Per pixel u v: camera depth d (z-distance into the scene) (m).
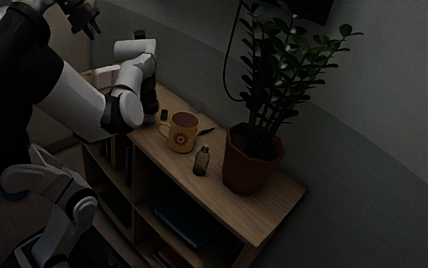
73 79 0.385
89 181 1.463
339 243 0.806
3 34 0.254
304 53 0.481
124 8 1.166
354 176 0.708
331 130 0.718
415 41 0.475
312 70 0.622
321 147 0.757
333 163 0.745
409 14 0.460
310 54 0.475
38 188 0.634
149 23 1.079
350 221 0.756
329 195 0.785
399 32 0.497
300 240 0.920
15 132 0.484
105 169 1.160
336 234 0.805
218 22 0.850
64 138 1.726
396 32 0.503
